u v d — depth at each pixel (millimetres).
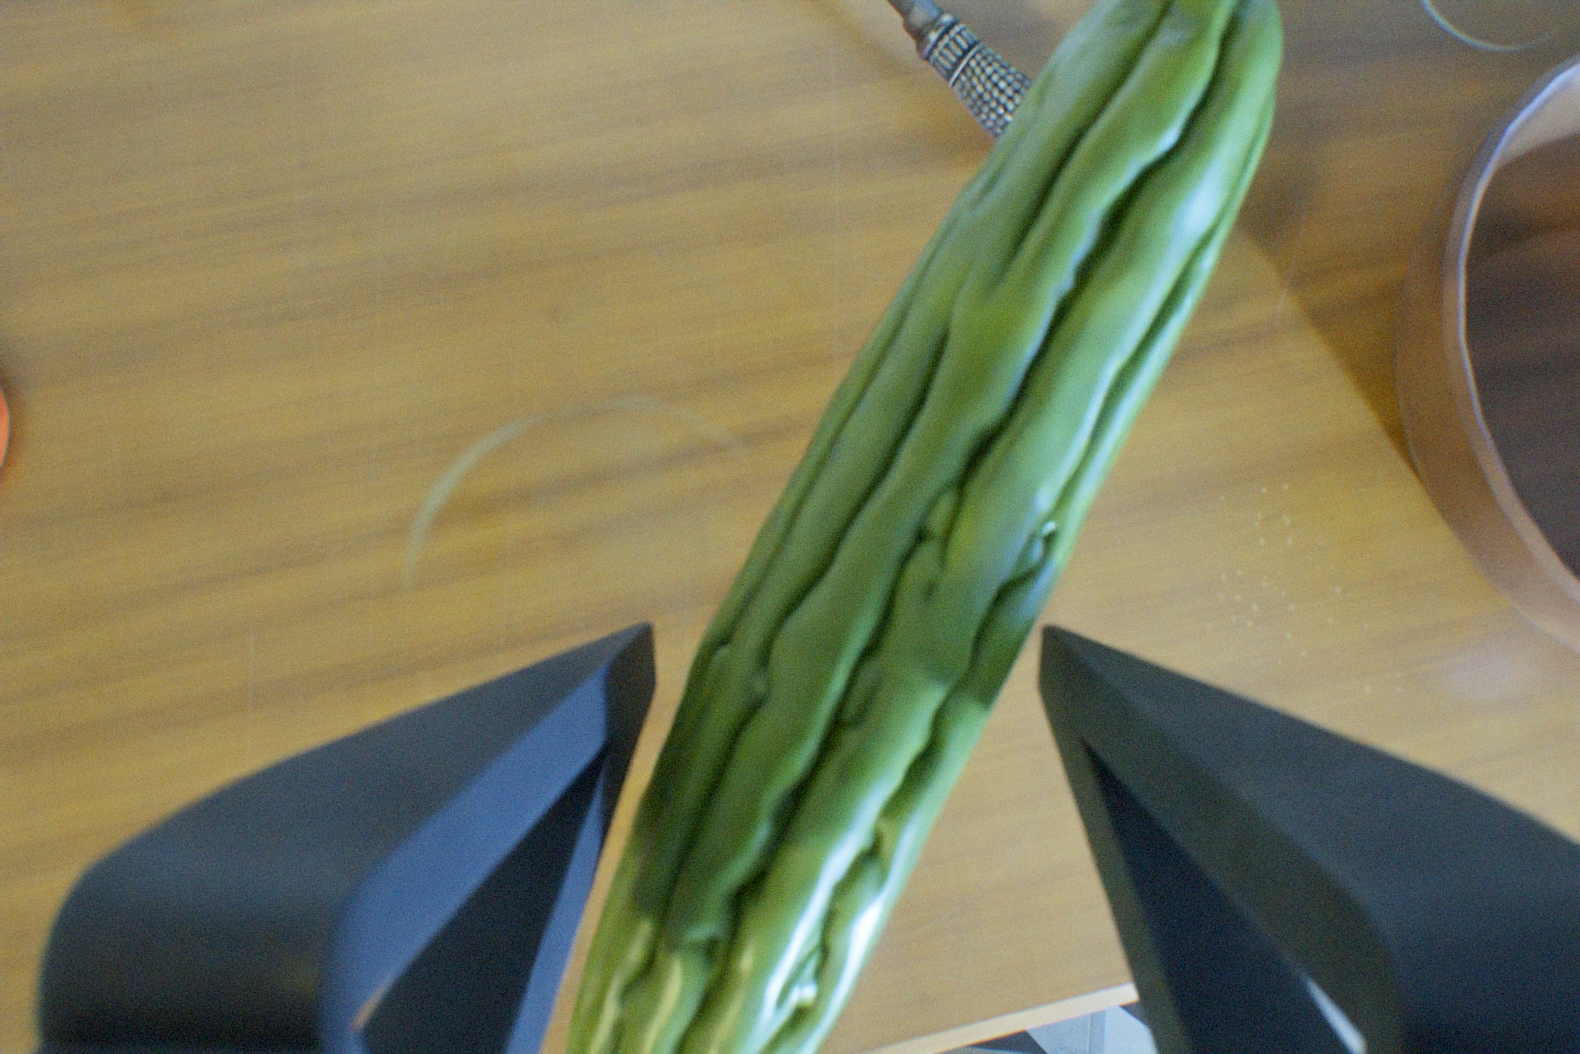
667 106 309
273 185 298
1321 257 313
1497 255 307
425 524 285
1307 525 299
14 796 268
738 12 315
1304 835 79
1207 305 308
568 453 290
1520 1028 66
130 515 281
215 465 284
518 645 281
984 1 320
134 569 279
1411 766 90
